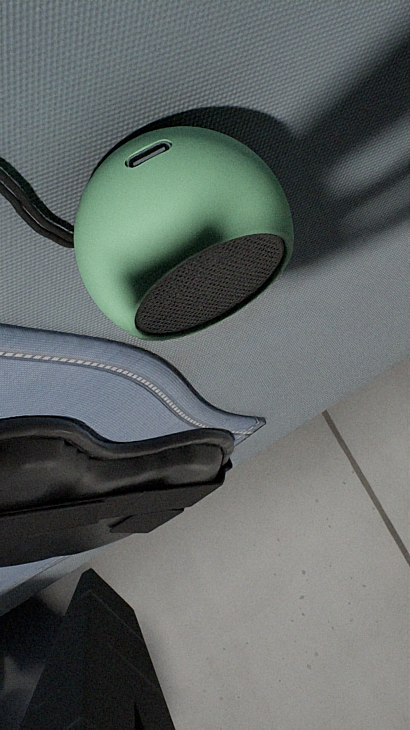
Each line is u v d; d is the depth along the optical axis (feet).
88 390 0.947
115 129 0.616
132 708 0.370
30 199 0.640
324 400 1.436
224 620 1.609
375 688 1.487
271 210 0.593
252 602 1.592
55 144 0.601
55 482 1.036
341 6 0.613
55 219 0.675
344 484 1.551
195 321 0.664
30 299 0.758
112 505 1.186
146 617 1.672
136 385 0.996
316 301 1.056
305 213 0.851
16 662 1.775
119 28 0.537
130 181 0.581
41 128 0.581
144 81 0.587
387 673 1.482
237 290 0.650
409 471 1.508
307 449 1.586
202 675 1.613
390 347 1.351
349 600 1.523
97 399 0.979
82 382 0.923
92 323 0.846
